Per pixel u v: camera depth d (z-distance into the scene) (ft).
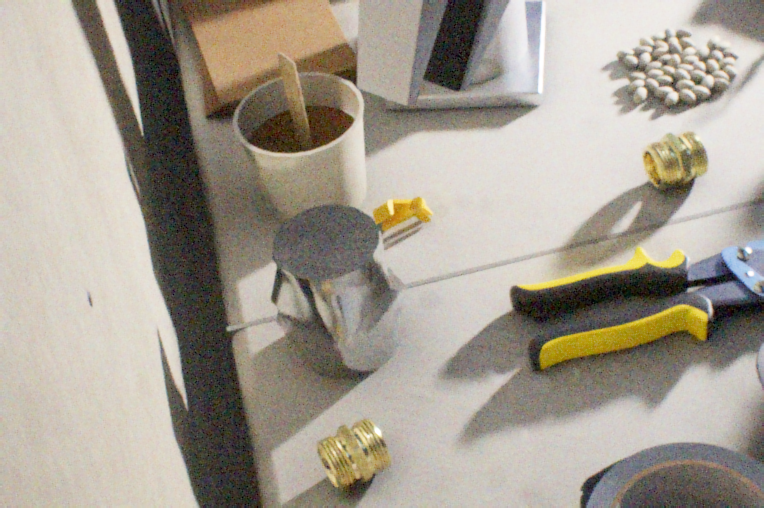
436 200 3.345
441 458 2.825
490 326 3.050
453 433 2.864
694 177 3.245
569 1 3.815
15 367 1.460
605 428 2.823
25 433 1.431
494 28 1.288
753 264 3.013
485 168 3.399
